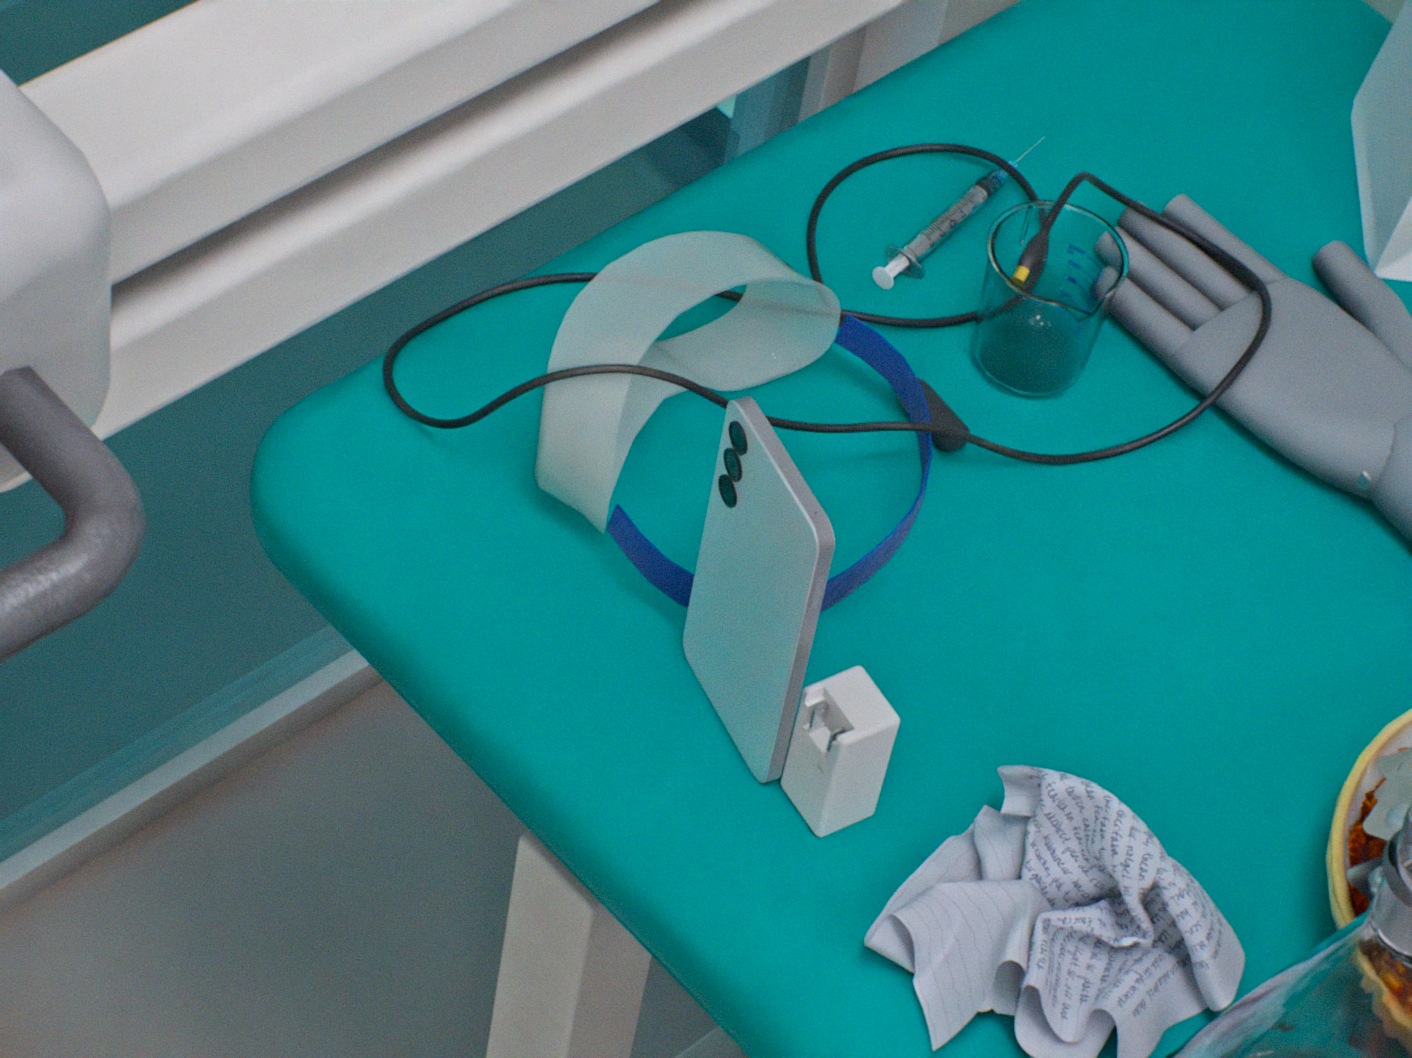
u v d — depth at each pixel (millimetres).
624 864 1477
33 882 2215
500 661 1517
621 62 787
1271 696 1549
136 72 711
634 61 789
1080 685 1540
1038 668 1543
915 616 1552
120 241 703
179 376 744
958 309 1670
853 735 1425
